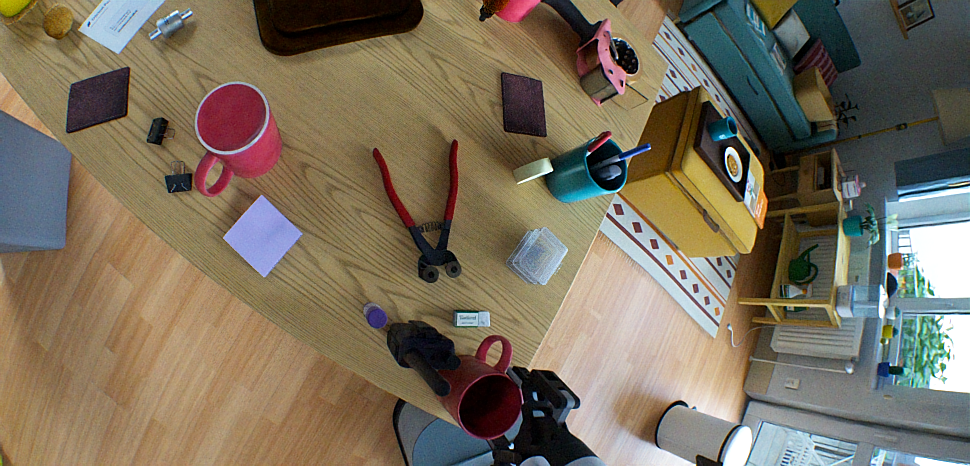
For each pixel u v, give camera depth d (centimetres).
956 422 71.1
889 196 160.0
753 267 207.7
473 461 89.6
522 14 52.7
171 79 33.8
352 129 43.4
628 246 157.6
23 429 53.6
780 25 177.7
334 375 105.5
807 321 166.9
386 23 44.3
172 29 32.4
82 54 27.6
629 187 142.6
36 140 53.9
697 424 142.1
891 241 160.7
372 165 44.2
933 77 133.6
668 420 155.9
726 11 162.5
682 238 154.3
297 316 39.1
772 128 207.2
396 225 44.9
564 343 140.3
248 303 36.9
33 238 54.9
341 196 42.4
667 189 130.0
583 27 55.4
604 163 49.7
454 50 50.0
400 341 34.0
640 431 155.0
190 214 34.7
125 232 81.2
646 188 136.9
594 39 57.9
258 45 38.8
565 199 53.2
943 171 112.3
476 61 51.3
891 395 110.6
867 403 120.9
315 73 41.8
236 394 92.1
